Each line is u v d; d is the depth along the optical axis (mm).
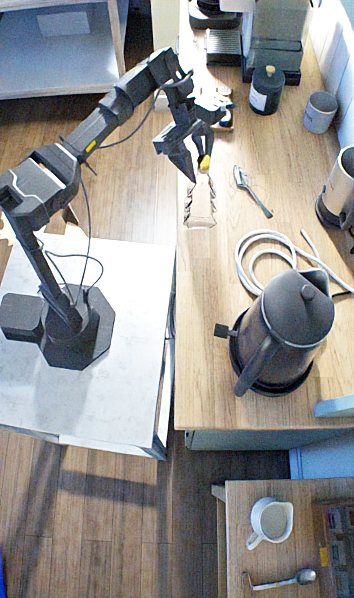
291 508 664
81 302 859
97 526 1403
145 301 949
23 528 1394
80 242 1021
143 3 2824
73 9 2172
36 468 1487
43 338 901
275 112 1039
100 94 2375
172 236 1935
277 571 700
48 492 1451
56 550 1365
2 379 869
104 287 965
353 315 792
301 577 684
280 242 866
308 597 679
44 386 863
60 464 1495
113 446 1396
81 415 837
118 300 951
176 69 620
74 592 1305
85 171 2112
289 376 652
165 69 614
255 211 901
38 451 1515
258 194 922
